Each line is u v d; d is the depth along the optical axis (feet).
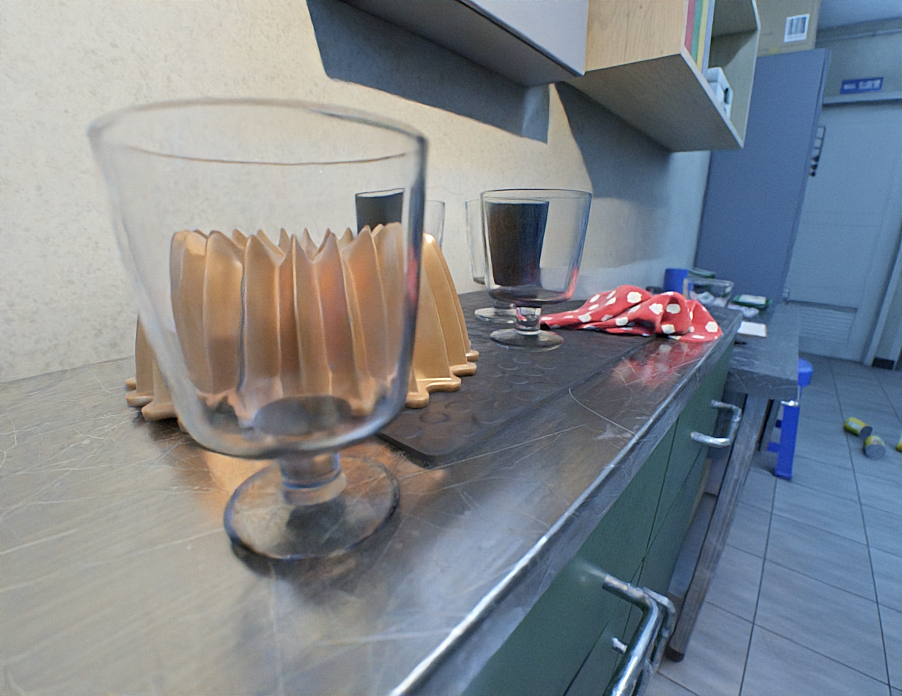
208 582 0.406
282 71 1.321
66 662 0.314
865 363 10.240
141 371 0.791
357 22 1.472
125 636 0.342
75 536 0.458
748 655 3.028
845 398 8.075
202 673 0.316
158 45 1.048
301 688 0.309
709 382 1.489
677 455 1.246
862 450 6.026
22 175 0.911
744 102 4.035
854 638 3.082
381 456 0.652
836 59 9.033
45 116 0.914
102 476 0.580
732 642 3.147
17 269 0.947
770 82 5.587
